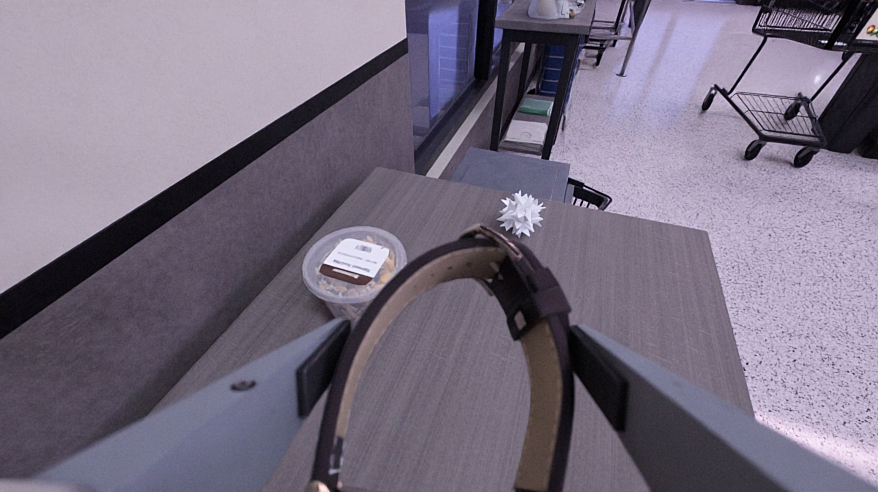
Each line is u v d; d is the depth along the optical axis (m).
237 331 0.434
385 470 0.325
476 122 1.657
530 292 0.096
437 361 0.402
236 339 0.426
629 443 0.067
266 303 0.464
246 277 0.527
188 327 0.454
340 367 0.080
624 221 0.574
